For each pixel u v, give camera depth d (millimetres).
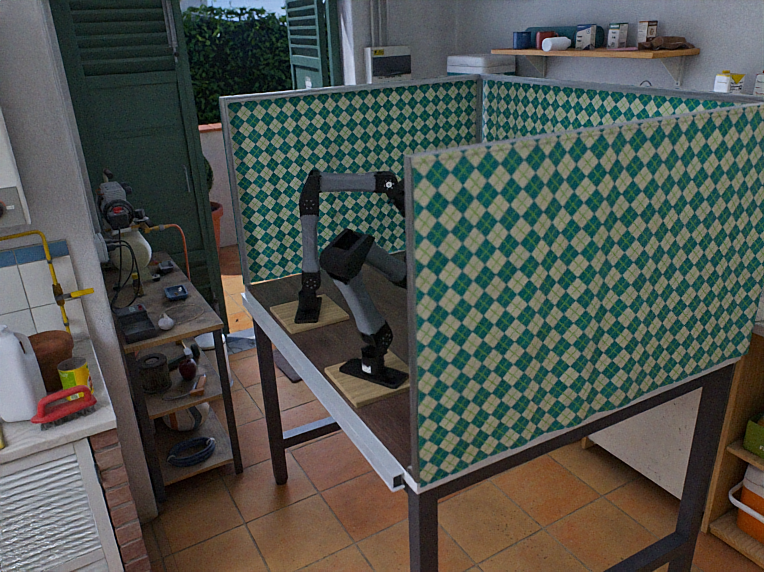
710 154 1379
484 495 2545
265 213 2284
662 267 1432
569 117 2154
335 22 3581
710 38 2462
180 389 2605
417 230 1072
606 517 2408
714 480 2223
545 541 2310
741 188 1475
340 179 1884
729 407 2104
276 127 2202
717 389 1779
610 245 1328
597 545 2283
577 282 1313
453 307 1171
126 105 3215
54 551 1729
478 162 1089
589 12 2927
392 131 2427
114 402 2265
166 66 3254
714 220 1464
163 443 2807
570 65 3100
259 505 2545
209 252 3675
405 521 2432
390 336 1635
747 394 2114
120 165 3293
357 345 1871
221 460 2680
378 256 1540
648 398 1622
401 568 2224
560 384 1402
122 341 2334
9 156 1671
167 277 2923
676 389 1671
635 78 2794
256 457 2830
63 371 1725
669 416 2324
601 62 2934
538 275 1249
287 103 2189
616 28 2688
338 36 3617
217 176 5361
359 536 2370
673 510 2428
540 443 1469
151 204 3438
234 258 5292
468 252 1145
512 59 3331
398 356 1799
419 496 1332
